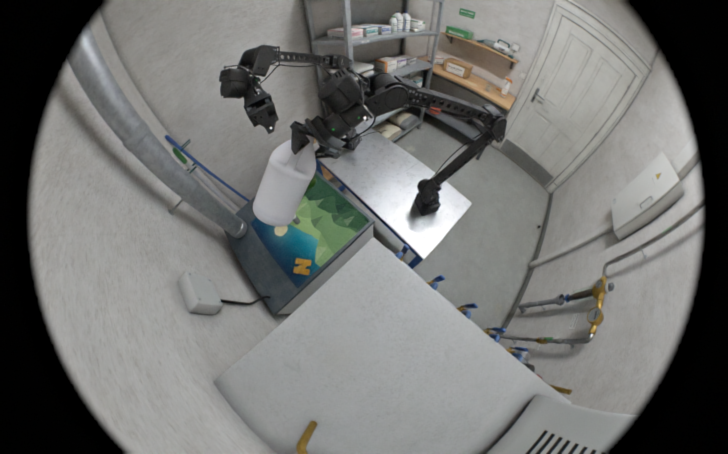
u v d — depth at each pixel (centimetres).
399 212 89.5
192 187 42.0
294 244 70.0
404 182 97.5
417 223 86.7
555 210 154.5
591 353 28.2
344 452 12.8
